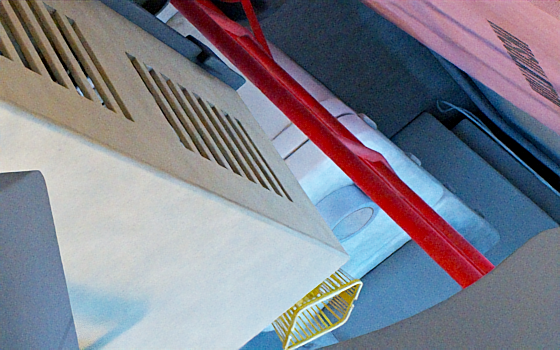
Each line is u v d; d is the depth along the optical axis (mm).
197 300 724
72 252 582
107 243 594
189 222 627
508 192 2482
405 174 1755
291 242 731
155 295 682
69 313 169
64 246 572
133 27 760
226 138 760
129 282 647
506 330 79
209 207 625
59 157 504
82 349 688
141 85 665
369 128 1586
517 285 88
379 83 2396
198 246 659
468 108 2763
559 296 86
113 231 587
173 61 790
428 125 2609
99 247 593
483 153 2628
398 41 2290
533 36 1012
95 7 708
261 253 718
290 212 760
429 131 2605
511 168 2583
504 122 2506
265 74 1185
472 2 1071
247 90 1682
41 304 153
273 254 731
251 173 745
